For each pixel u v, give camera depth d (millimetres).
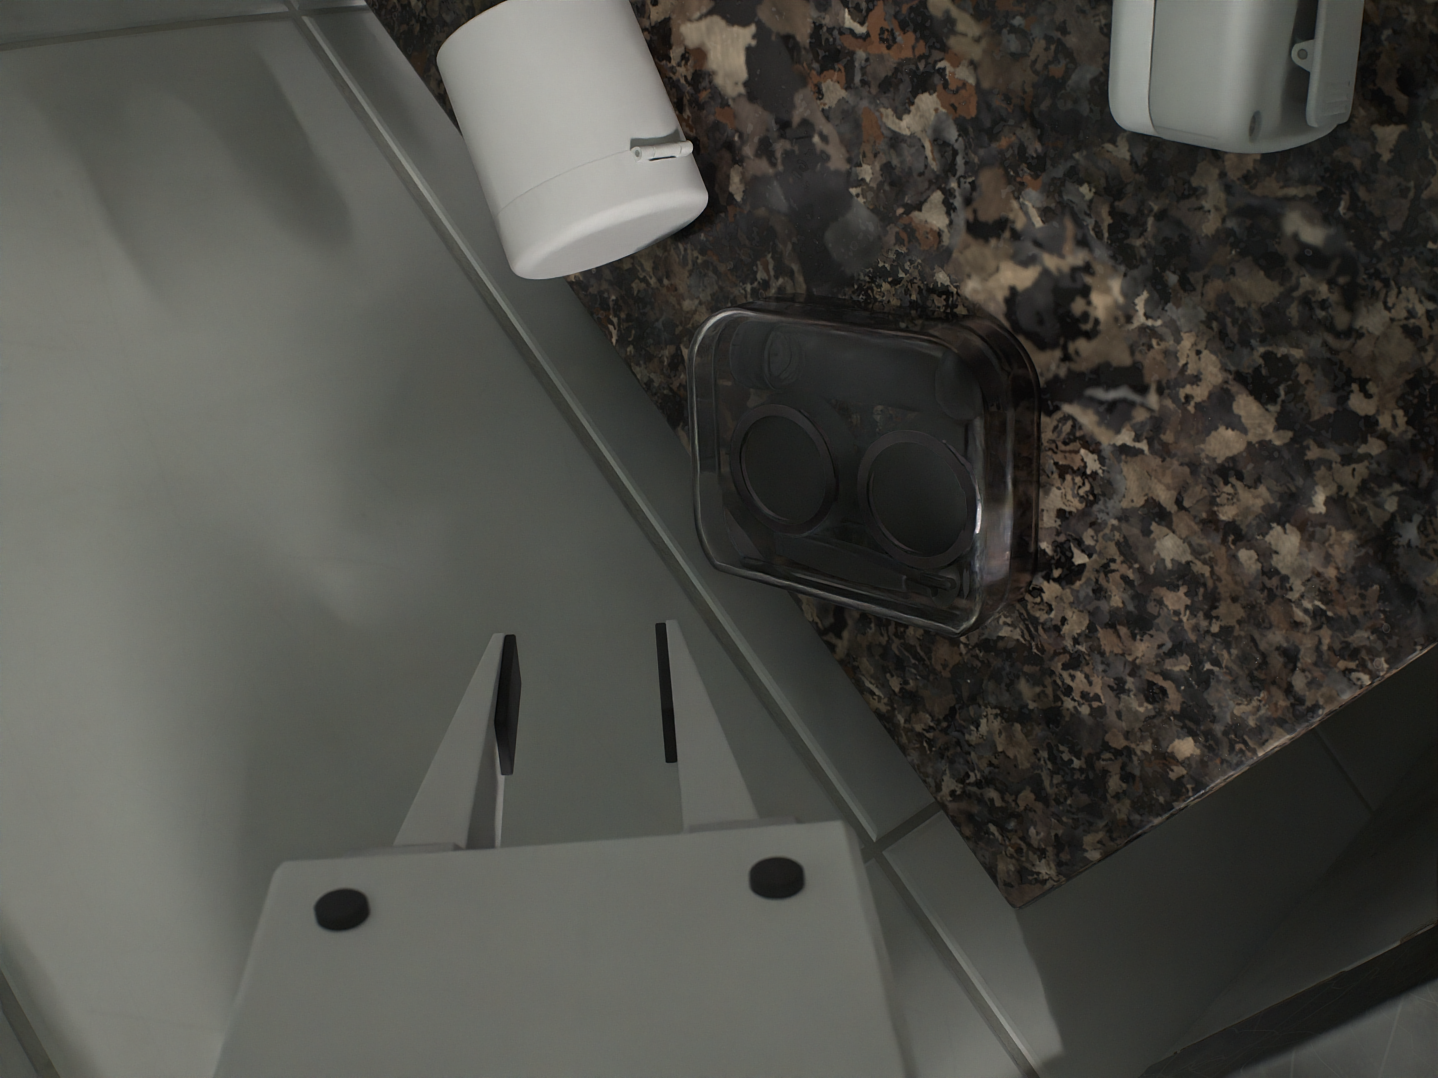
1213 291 280
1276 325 273
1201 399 288
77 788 289
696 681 250
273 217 399
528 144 328
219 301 374
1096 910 408
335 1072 141
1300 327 270
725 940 158
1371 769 510
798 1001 148
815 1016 146
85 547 319
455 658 352
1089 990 390
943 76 306
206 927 287
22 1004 261
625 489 409
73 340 346
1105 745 326
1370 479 268
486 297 424
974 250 314
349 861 174
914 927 374
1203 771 311
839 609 368
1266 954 413
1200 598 300
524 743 349
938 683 354
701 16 345
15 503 316
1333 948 366
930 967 369
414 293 410
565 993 151
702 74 350
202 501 340
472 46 331
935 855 390
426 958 157
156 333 359
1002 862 355
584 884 168
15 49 386
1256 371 278
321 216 408
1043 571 325
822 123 331
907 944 370
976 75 301
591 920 162
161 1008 274
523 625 367
